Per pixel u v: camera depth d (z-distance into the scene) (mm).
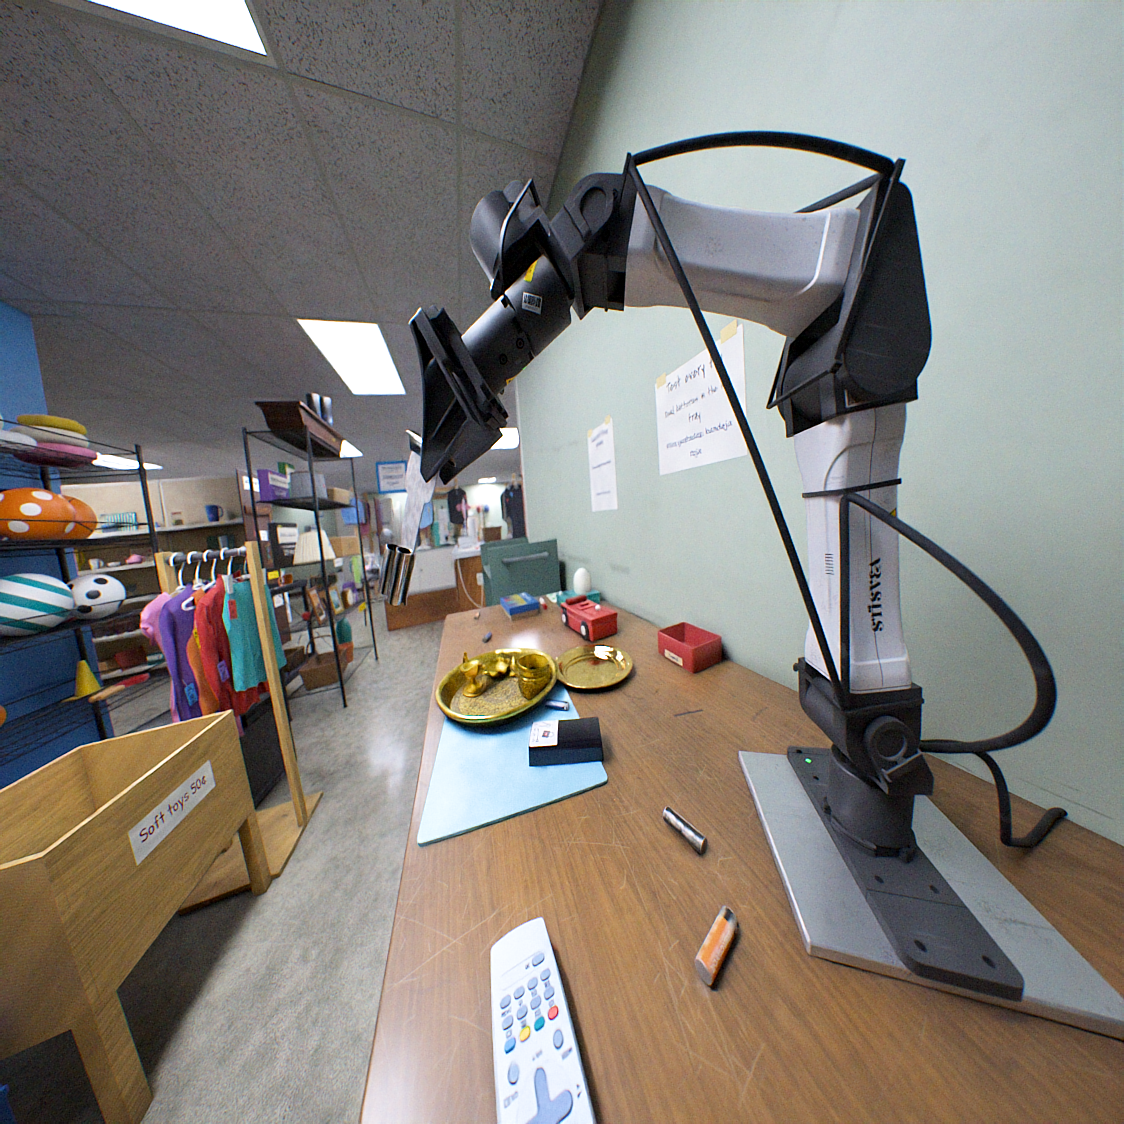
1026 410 248
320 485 2157
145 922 601
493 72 899
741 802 320
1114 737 219
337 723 1950
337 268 1515
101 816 553
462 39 820
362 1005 695
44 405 1434
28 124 801
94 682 1440
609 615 841
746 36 441
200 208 1115
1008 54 230
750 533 560
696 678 582
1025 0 219
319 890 961
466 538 2859
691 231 216
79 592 1314
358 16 748
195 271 1366
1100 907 187
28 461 1233
